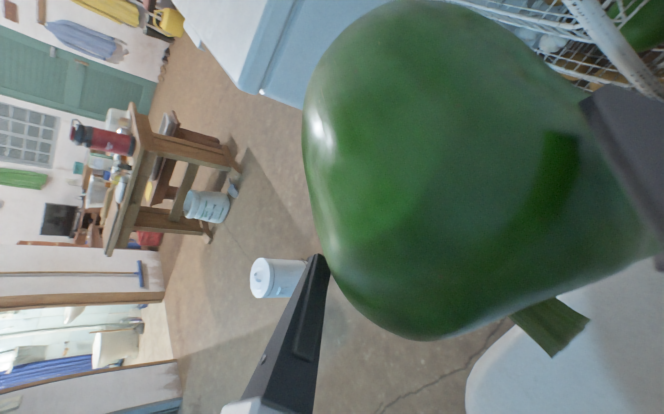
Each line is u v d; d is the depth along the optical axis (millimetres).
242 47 782
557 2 812
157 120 5454
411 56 76
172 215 3078
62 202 6274
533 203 58
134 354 4454
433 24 81
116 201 2538
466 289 61
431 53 76
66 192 6199
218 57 897
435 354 1315
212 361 2787
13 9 4686
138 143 2301
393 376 1447
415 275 64
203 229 3184
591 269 61
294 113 2337
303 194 2128
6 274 3373
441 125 66
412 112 70
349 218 74
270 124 2583
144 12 5151
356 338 1631
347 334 1679
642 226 63
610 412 324
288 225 2212
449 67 73
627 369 317
